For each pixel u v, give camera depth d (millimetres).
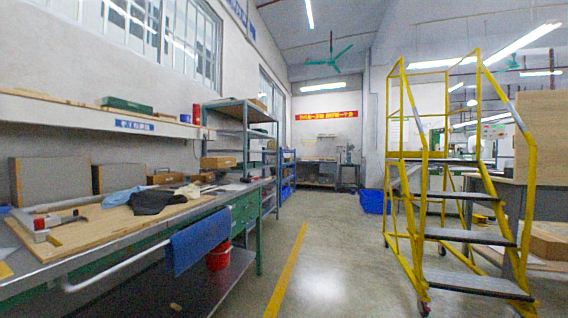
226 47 1958
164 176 1053
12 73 569
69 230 385
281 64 4075
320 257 1504
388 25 2546
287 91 4583
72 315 728
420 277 935
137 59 1041
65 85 729
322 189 4361
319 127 4764
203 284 964
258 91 2843
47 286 279
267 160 3009
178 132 1115
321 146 4757
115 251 374
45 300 645
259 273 1270
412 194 1133
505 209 1105
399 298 1039
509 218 1037
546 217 945
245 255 1266
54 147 701
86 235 368
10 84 566
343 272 1304
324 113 4700
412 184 2940
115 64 926
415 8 2165
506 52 2409
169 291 898
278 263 1419
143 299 832
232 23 2057
